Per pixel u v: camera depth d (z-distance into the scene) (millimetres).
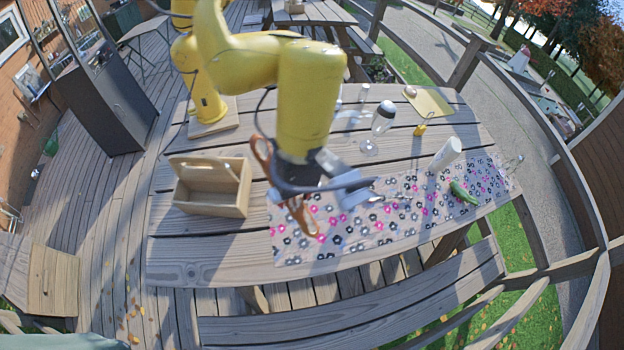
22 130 771
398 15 4472
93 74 740
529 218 630
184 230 447
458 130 759
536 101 2863
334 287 1013
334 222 503
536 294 398
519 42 6676
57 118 1470
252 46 185
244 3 4063
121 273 837
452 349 744
